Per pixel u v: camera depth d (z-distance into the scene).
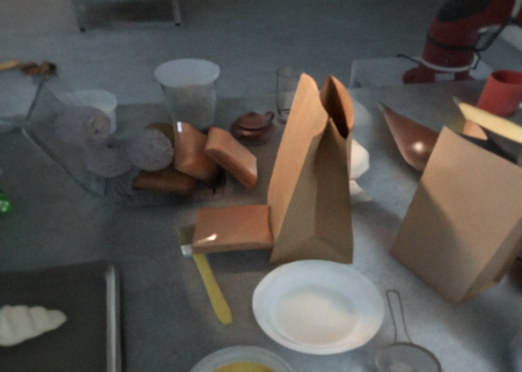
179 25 3.602
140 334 0.628
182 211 0.813
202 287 0.688
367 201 0.834
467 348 0.612
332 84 0.662
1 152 0.945
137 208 0.819
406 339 0.622
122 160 0.775
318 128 0.596
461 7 1.160
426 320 0.645
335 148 0.571
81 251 0.742
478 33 1.290
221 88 2.850
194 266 0.719
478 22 1.179
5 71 3.025
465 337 0.624
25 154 0.940
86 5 3.969
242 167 0.814
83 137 0.735
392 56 3.203
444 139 0.552
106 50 3.270
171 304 0.665
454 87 1.157
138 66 3.078
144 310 0.657
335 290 0.671
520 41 3.276
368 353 0.607
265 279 0.646
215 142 0.801
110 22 3.671
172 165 0.865
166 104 1.091
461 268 0.616
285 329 0.624
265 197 0.841
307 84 0.646
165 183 0.833
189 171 0.805
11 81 2.919
